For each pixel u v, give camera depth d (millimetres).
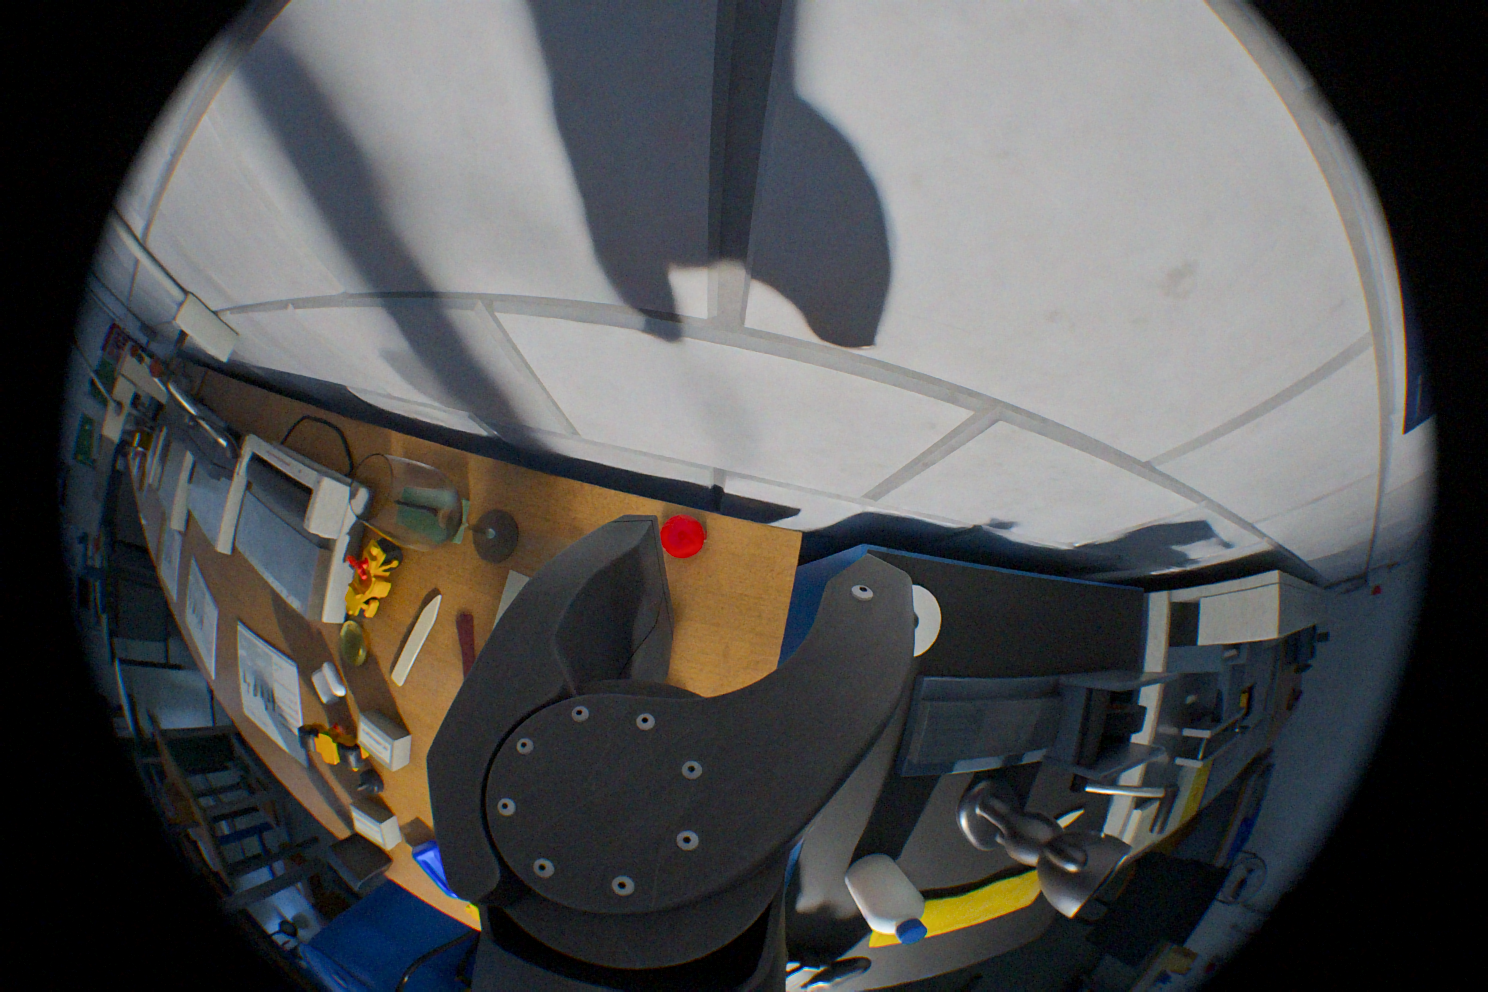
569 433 404
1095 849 144
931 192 97
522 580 422
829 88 72
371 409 492
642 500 468
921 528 473
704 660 417
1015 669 385
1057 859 162
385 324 223
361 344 261
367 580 365
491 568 422
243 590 315
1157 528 293
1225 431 127
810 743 57
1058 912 728
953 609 405
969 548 532
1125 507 269
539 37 56
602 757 53
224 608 283
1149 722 365
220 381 428
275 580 288
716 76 74
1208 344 89
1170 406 136
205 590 269
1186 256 66
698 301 175
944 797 330
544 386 311
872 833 313
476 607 404
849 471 341
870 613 89
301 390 488
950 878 285
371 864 188
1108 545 387
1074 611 413
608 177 112
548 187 116
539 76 70
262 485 305
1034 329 136
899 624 86
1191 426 139
